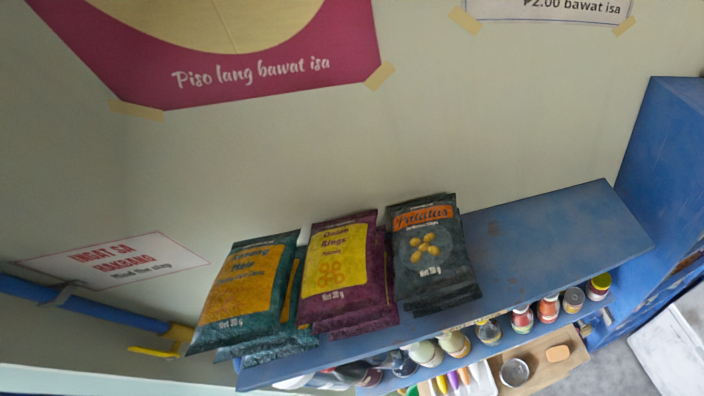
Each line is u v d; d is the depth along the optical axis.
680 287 1.151
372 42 0.235
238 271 0.185
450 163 0.411
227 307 0.159
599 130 0.556
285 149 0.234
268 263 0.210
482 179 0.473
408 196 0.401
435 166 0.398
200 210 0.190
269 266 0.209
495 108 0.394
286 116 0.216
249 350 0.170
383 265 0.317
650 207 0.608
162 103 0.123
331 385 0.455
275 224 0.272
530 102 0.423
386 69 0.263
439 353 0.488
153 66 0.108
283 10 0.160
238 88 0.166
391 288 0.324
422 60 0.286
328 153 0.276
